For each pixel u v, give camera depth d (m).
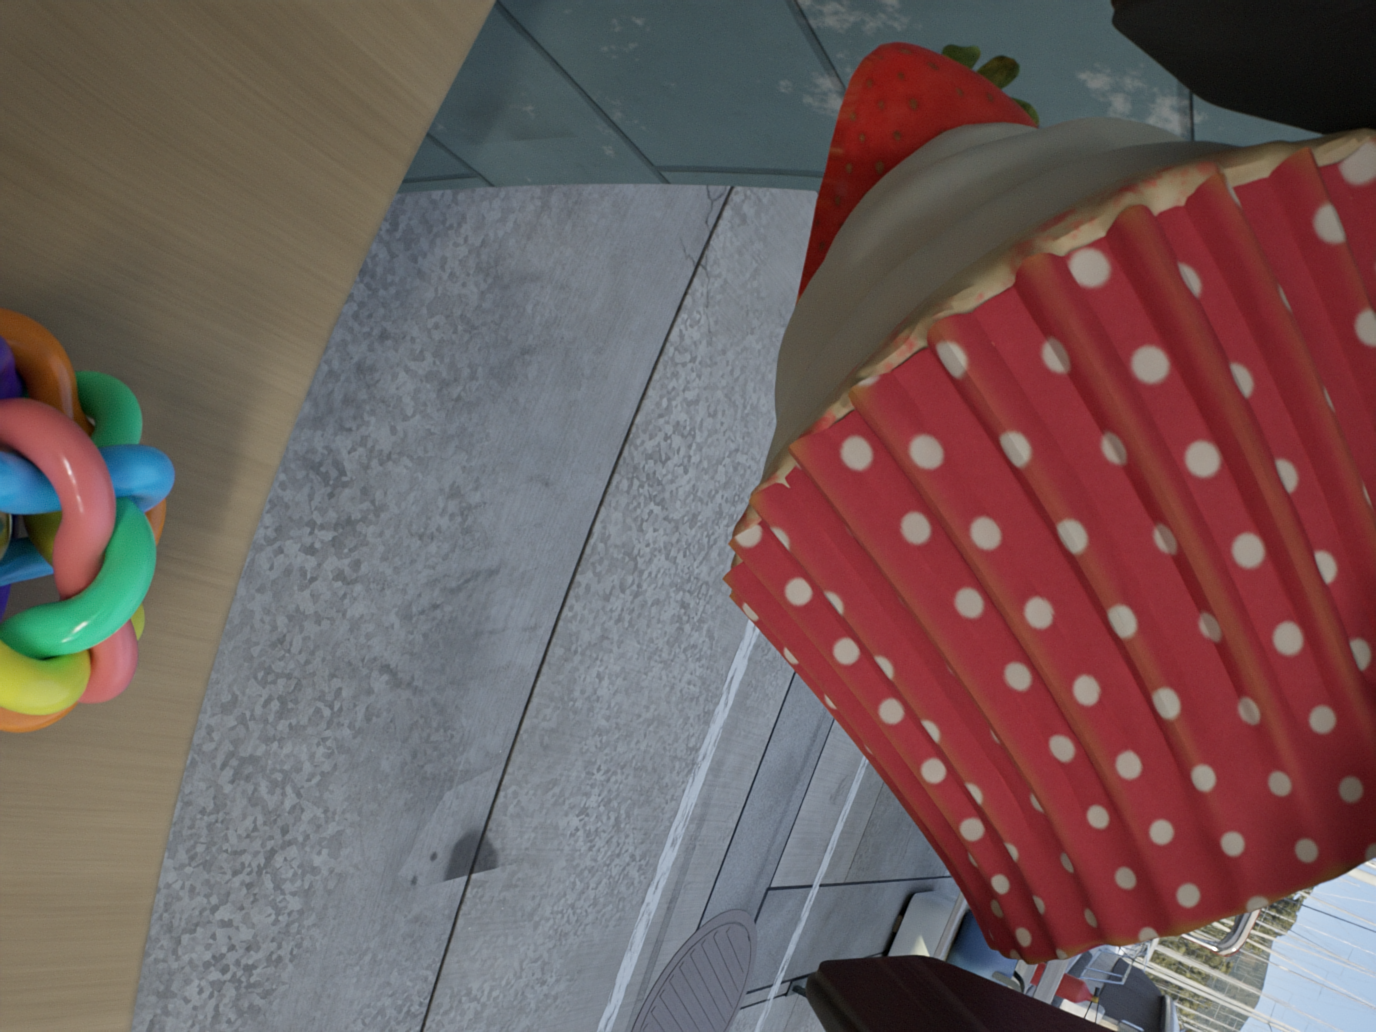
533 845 1.705
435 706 1.365
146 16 0.133
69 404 0.125
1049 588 0.050
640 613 1.715
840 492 0.054
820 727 2.631
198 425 0.181
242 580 1.008
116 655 0.133
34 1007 0.193
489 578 1.358
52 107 0.128
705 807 2.226
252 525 0.204
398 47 0.174
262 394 0.191
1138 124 0.055
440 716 1.382
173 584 0.192
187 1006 1.149
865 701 0.065
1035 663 0.051
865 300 0.056
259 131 0.159
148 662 0.193
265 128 0.160
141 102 0.138
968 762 0.059
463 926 1.616
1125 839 0.053
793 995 3.351
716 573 1.880
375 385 1.052
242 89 0.152
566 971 1.968
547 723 1.608
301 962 1.311
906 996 0.068
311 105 0.165
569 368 1.315
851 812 3.128
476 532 1.299
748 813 2.440
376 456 1.100
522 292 1.177
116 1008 0.215
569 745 1.686
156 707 0.199
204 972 1.158
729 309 1.569
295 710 1.148
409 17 0.172
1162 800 0.051
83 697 0.139
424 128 0.191
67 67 0.128
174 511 0.185
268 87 0.156
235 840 1.136
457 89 0.632
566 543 1.471
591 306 1.296
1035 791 0.055
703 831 2.264
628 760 1.869
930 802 0.069
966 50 0.072
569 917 1.900
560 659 1.572
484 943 1.686
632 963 2.205
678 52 0.517
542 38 0.535
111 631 0.124
